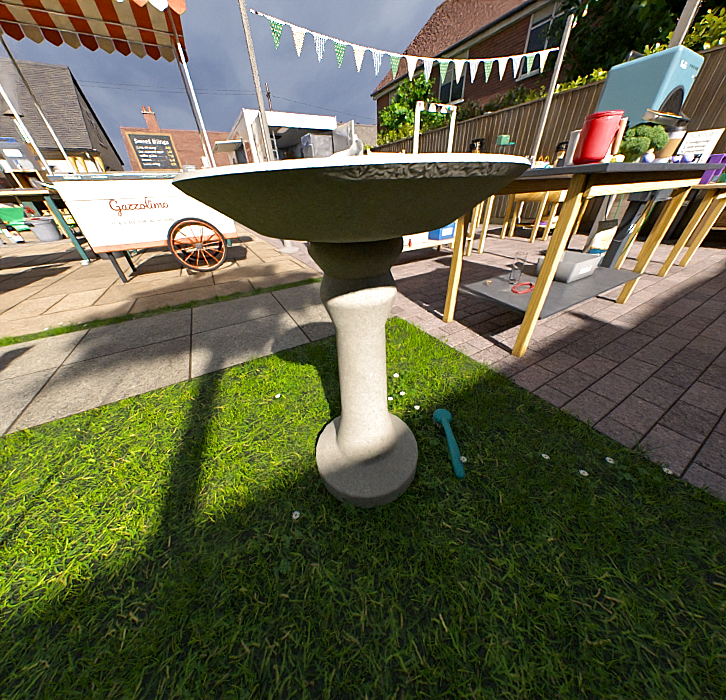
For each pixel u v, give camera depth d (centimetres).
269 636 45.3
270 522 61.1
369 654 43.0
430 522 59.6
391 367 112.5
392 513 61.6
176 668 42.6
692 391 92.4
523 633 44.3
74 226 939.0
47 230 325.2
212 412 93.5
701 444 74.6
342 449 65.6
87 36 220.8
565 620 45.4
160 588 51.5
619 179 83.9
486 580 50.4
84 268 320.0
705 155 115.8
